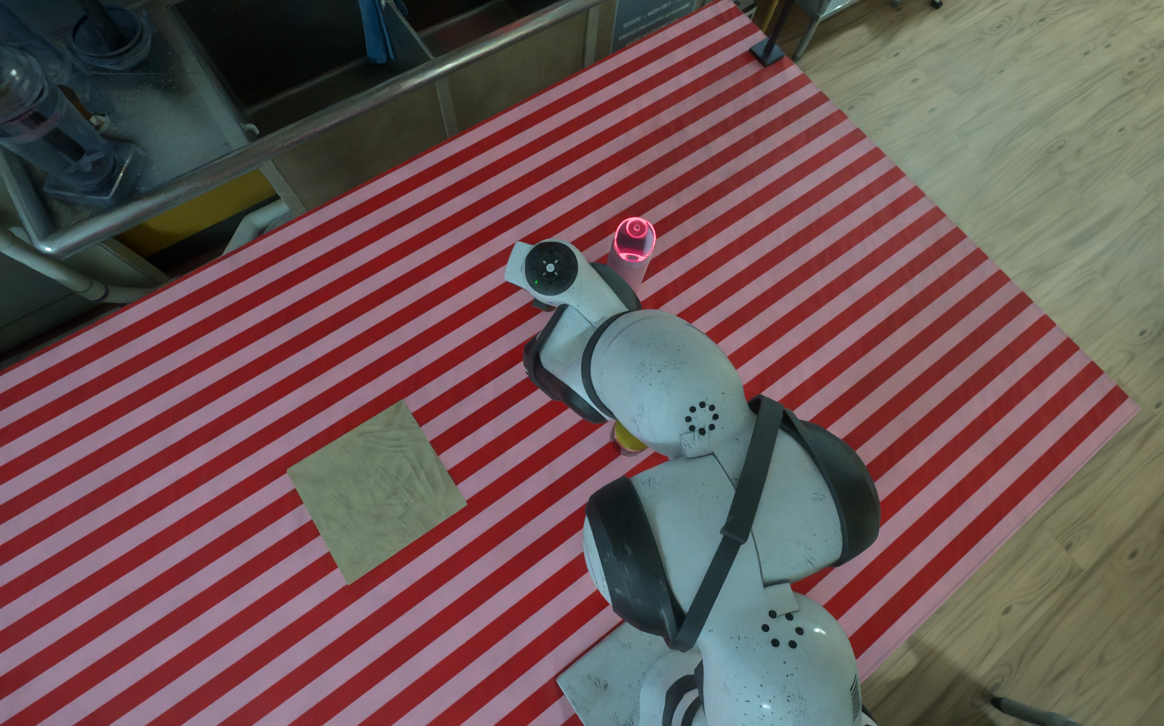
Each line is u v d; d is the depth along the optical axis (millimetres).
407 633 859
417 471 936
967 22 2477
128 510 889
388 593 875
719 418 409
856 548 382
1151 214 2207
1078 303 2056
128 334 979
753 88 1245
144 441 924
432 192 1108
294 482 917
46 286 1649
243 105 1438
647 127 1192
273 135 1037
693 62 1257
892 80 2341
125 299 1627
